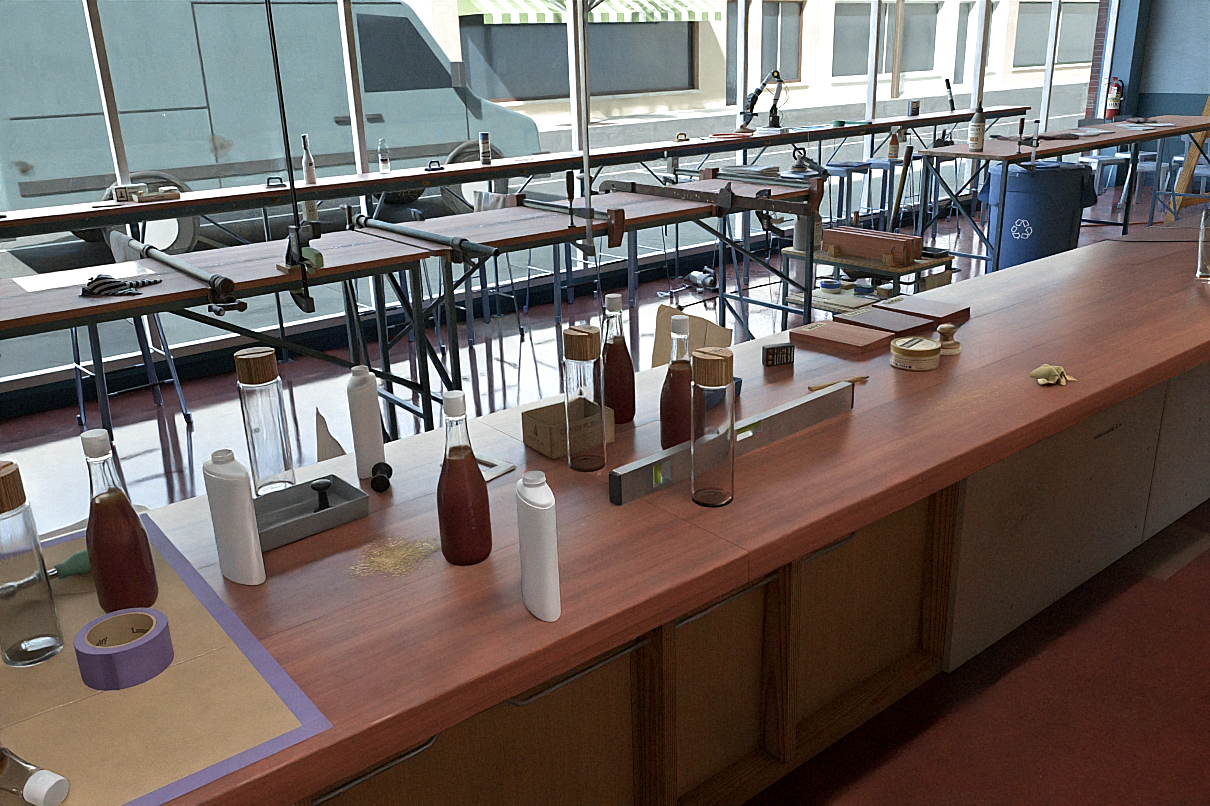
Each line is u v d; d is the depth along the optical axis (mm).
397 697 1096
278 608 1281
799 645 2592
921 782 2497
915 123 9116
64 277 3440
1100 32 11735
